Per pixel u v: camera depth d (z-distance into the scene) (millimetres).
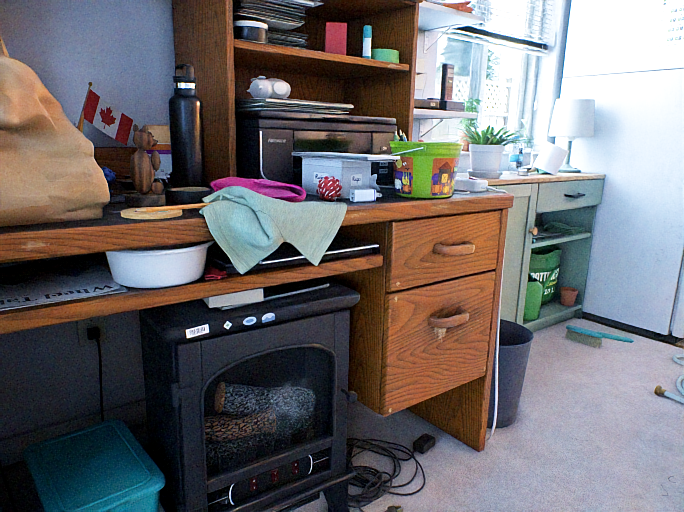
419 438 1488
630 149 2342
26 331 1337
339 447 1144
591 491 1321
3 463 1356
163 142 1328
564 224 2563
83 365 1442
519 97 2640
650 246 2326
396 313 1137
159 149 1327
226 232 824
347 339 1091
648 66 2241
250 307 970
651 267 2334
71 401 1442
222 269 917
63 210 742
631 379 1955
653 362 2113
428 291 1189
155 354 997
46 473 939
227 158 1222
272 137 1199
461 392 1494
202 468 953
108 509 866
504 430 1589
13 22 1190
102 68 1322
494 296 1361
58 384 1412
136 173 887
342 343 1085
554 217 2649
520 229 2098
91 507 862
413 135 2048
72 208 750
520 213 2075
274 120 1194
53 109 708
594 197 2411
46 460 981
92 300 749
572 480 1362
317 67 1482
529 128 2672
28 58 1222
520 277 2167
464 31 2162
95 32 1296
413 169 1129
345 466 1168
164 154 1335
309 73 1629
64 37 1258
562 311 2483
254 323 946
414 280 1152
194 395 912
